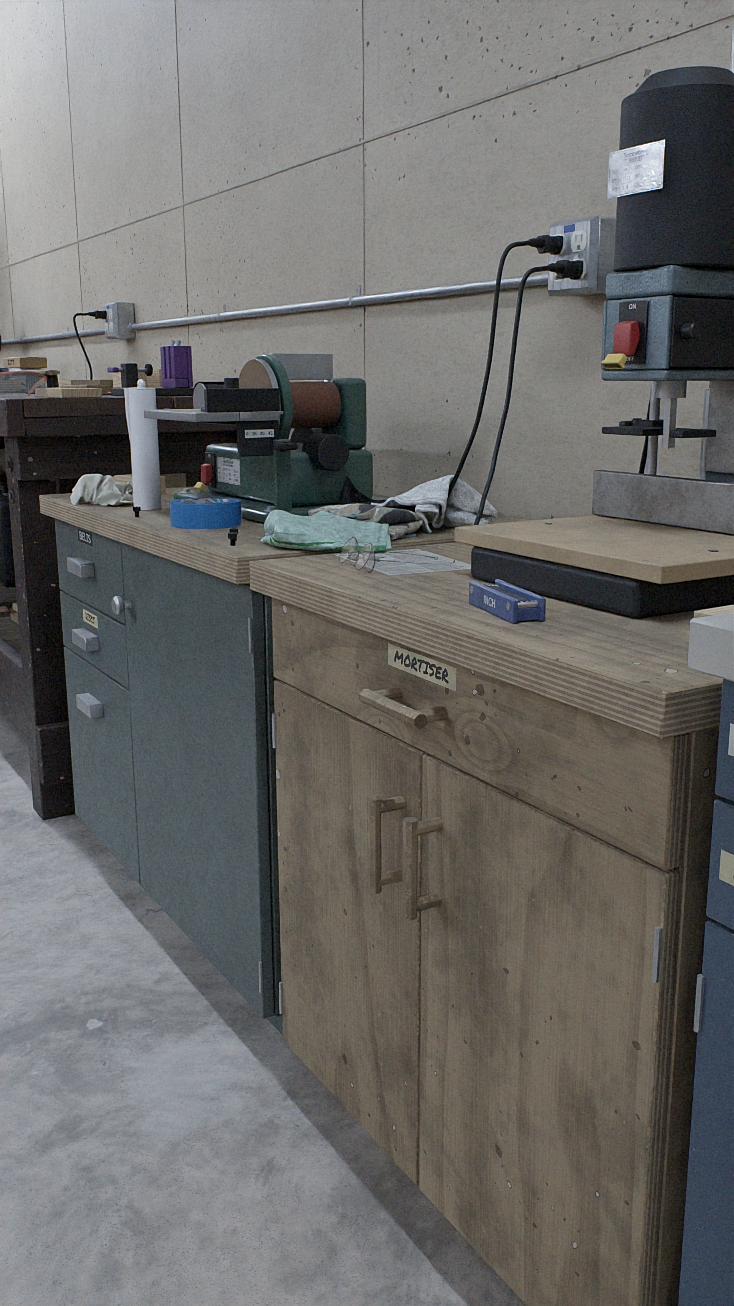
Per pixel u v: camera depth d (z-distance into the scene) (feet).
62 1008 6.273
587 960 3.311
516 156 5.983
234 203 8.948
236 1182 4.910
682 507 4.305
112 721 7.091
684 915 3.052
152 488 6.679
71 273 12.730
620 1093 3.257
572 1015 3.406
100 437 8.432
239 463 6.600
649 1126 3.171
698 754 2.951
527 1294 3.811
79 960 6.790
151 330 10.833
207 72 9.073
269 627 5.119
